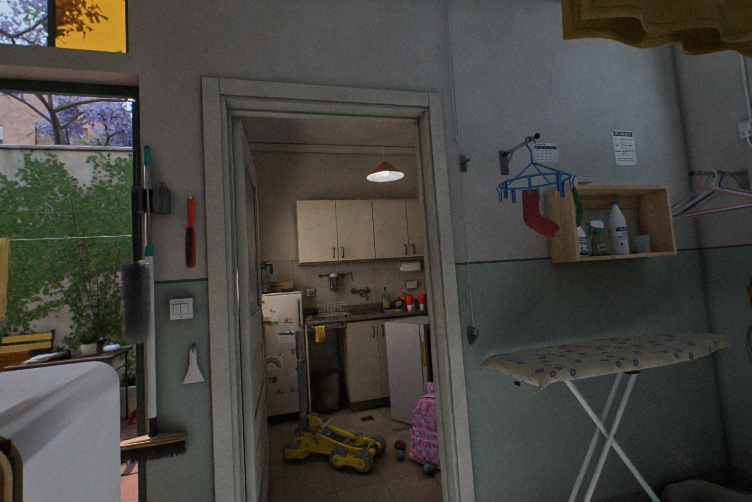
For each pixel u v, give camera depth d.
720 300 2.082
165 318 1.419
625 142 2.098
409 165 4.524
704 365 2.096
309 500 2.167
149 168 1.419
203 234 1.482
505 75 1.930
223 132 1.536
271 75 1.612
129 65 1.469
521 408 1.774
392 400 3.289
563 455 1.809
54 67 1.401
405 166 4.509
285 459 2.690
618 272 2.000
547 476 1.776
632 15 0.852
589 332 1.915
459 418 1.671
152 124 1.471
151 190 1.421
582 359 1.492
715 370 2.113
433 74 1.820
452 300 1.716
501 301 1.800
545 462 1.780
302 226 3.822
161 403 1.389
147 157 1.416
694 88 2.161
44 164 4.051
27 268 3.923
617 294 1.984
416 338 3.086
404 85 1.774
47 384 0.728
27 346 3.796
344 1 1.734
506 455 1.731
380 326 3.654
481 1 1.934
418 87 1.792
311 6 1.690
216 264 1.469
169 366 1.407
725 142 2.027
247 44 1.598
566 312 1.890
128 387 3.864
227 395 1.435
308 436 2.684
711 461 2.044
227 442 1.420
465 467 1.657
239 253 1.662
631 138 2.112
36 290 3.924
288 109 1.679
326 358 4.054
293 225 4.096
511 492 1.720
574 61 2.058
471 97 1.864
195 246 1.416
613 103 2.103
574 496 1.564
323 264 4.141
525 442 1.762
